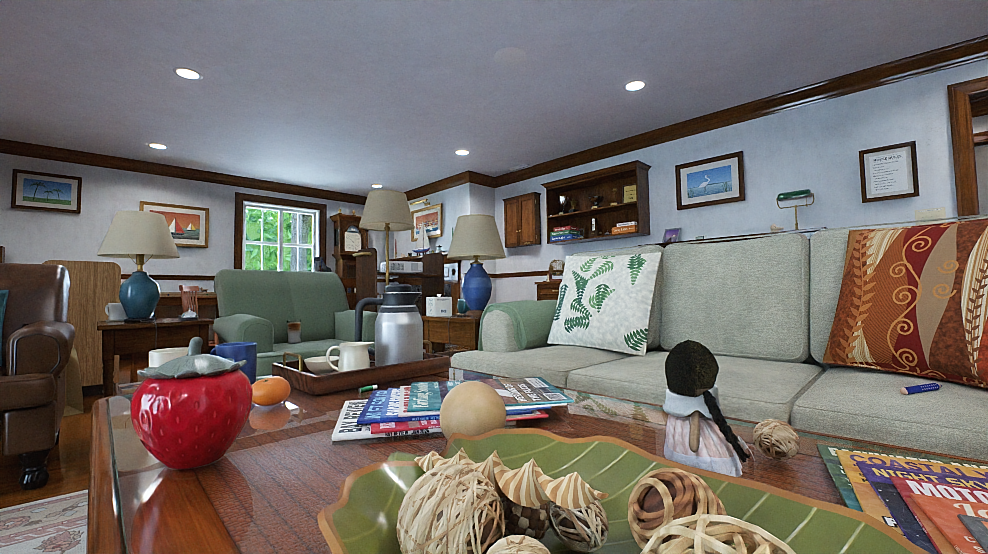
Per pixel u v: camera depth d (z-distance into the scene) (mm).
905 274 1104
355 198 7023
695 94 3553
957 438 756
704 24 2605
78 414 2528
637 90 3465
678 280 1759
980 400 866
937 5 2385
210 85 3270
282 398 783
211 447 492
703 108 3829
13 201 4280
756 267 1541
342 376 904
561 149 4916
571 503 272
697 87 3429
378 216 2882
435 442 605
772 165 3646
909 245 1122
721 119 3917
